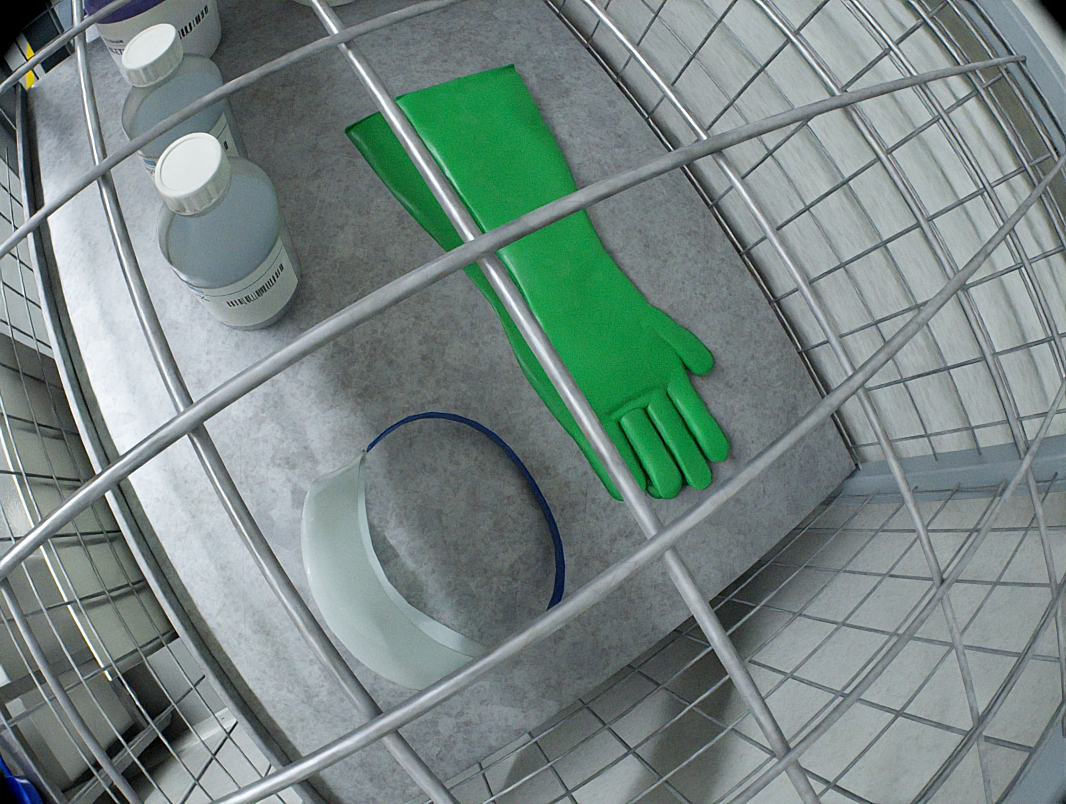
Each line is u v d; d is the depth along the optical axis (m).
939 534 0.489
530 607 0.414
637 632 0.429
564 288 0.435
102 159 0.074
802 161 0.460
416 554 0.401
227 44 0.410
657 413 0.443
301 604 0.076
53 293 0.352
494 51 0.468
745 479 0.089
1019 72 0.176
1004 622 0.315
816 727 0.089
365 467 0.401
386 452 0.405
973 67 0.138
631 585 0.433
